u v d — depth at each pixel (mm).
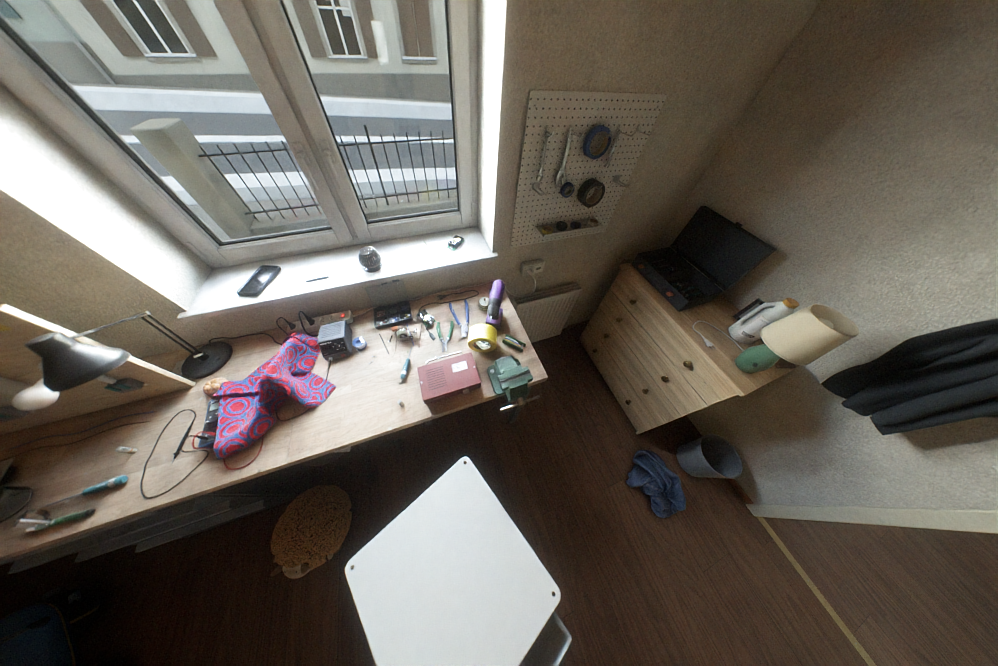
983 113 625
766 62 933
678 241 1457
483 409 1756
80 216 650
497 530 703
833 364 1003
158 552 1181
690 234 1383
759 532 1378
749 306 1177
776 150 1022
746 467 1427
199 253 958
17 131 564
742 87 983
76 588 1008
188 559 1175
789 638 1121
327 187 956
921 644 1121
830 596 1218
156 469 732
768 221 1102
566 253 1428
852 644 1115
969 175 661
